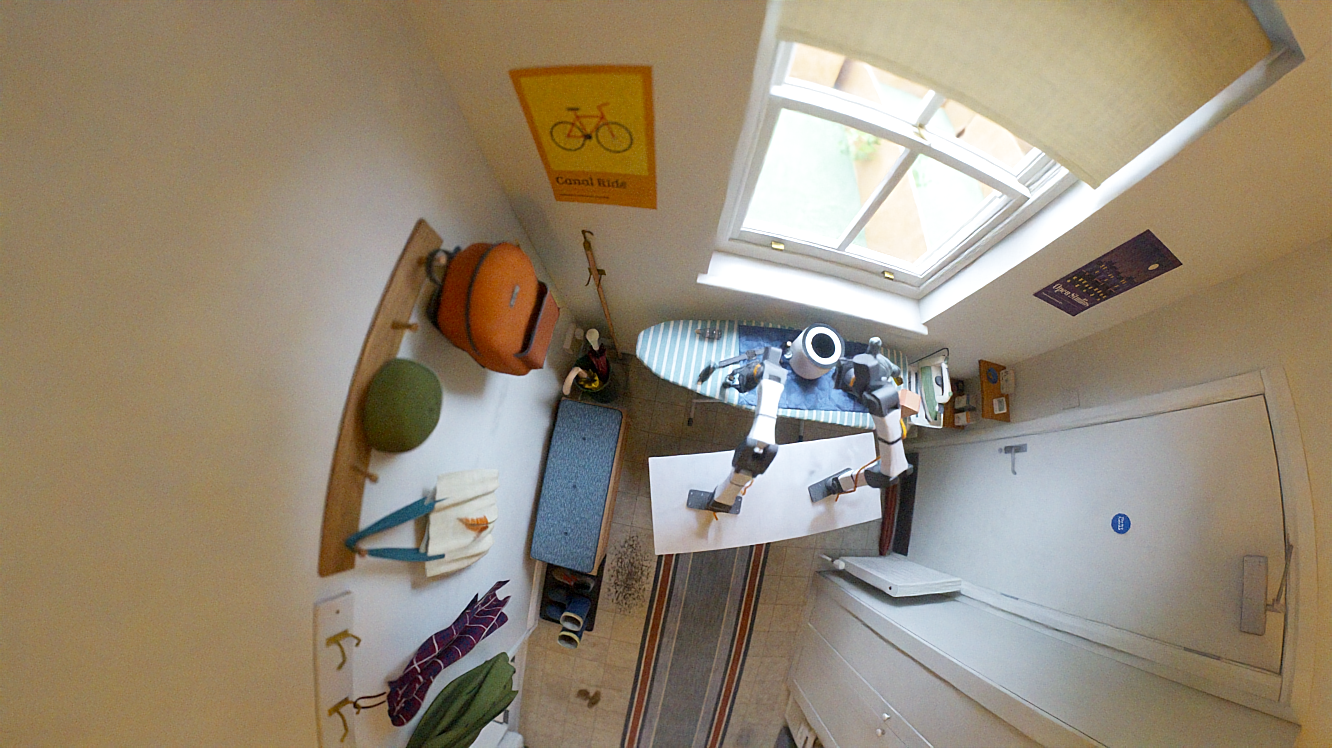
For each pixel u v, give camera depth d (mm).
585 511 1509
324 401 426
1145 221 329
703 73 485
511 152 729
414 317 647
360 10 259
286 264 317
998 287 785
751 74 468
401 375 523
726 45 423
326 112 297
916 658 805
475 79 514
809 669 1449
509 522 1315
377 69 346
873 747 745
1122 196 327
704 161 697
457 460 897
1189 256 301
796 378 1284
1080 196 432
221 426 237
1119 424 614
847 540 1903
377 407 485
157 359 150
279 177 265
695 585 1835
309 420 394
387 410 491
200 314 200
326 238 378
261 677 212
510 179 831
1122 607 409
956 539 1332
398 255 557
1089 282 576
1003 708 410
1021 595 824
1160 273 396
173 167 127
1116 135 262
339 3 223
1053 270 616
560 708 1548
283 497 334
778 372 945
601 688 1611
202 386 209
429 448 757
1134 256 415
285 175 273
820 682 1296
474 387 956
